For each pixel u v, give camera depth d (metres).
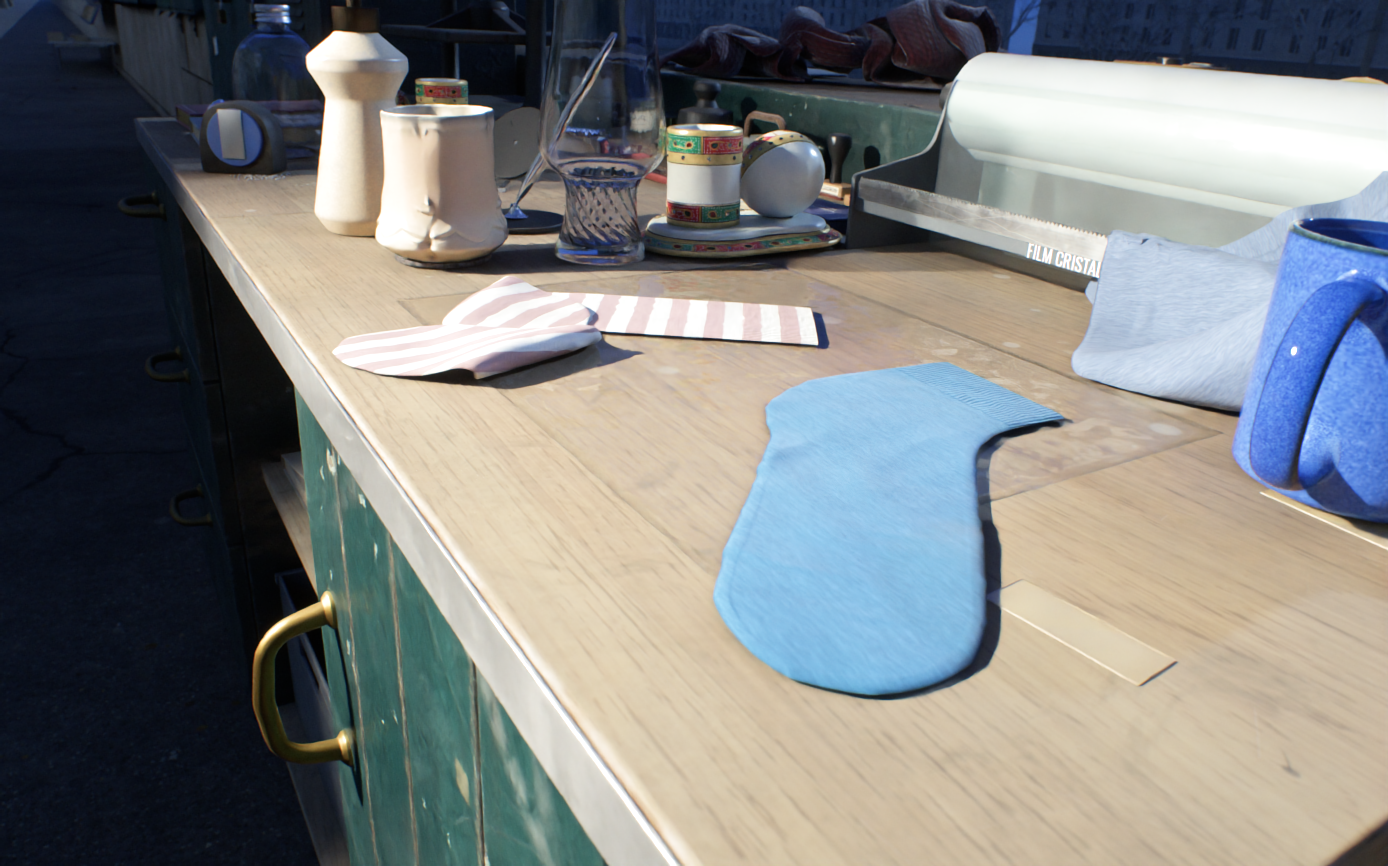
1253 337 0.416
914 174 0.740
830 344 0.510
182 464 2.119
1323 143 0.498
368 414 0.395
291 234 0.692
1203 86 0.560
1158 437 0.413
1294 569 0.313
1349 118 0.492
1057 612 0.283
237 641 1.239
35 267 3.572
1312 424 0.343
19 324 2.952
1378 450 0.332
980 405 0.429
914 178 0.741
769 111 1.082
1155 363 0.450
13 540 1.791
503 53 1.695
